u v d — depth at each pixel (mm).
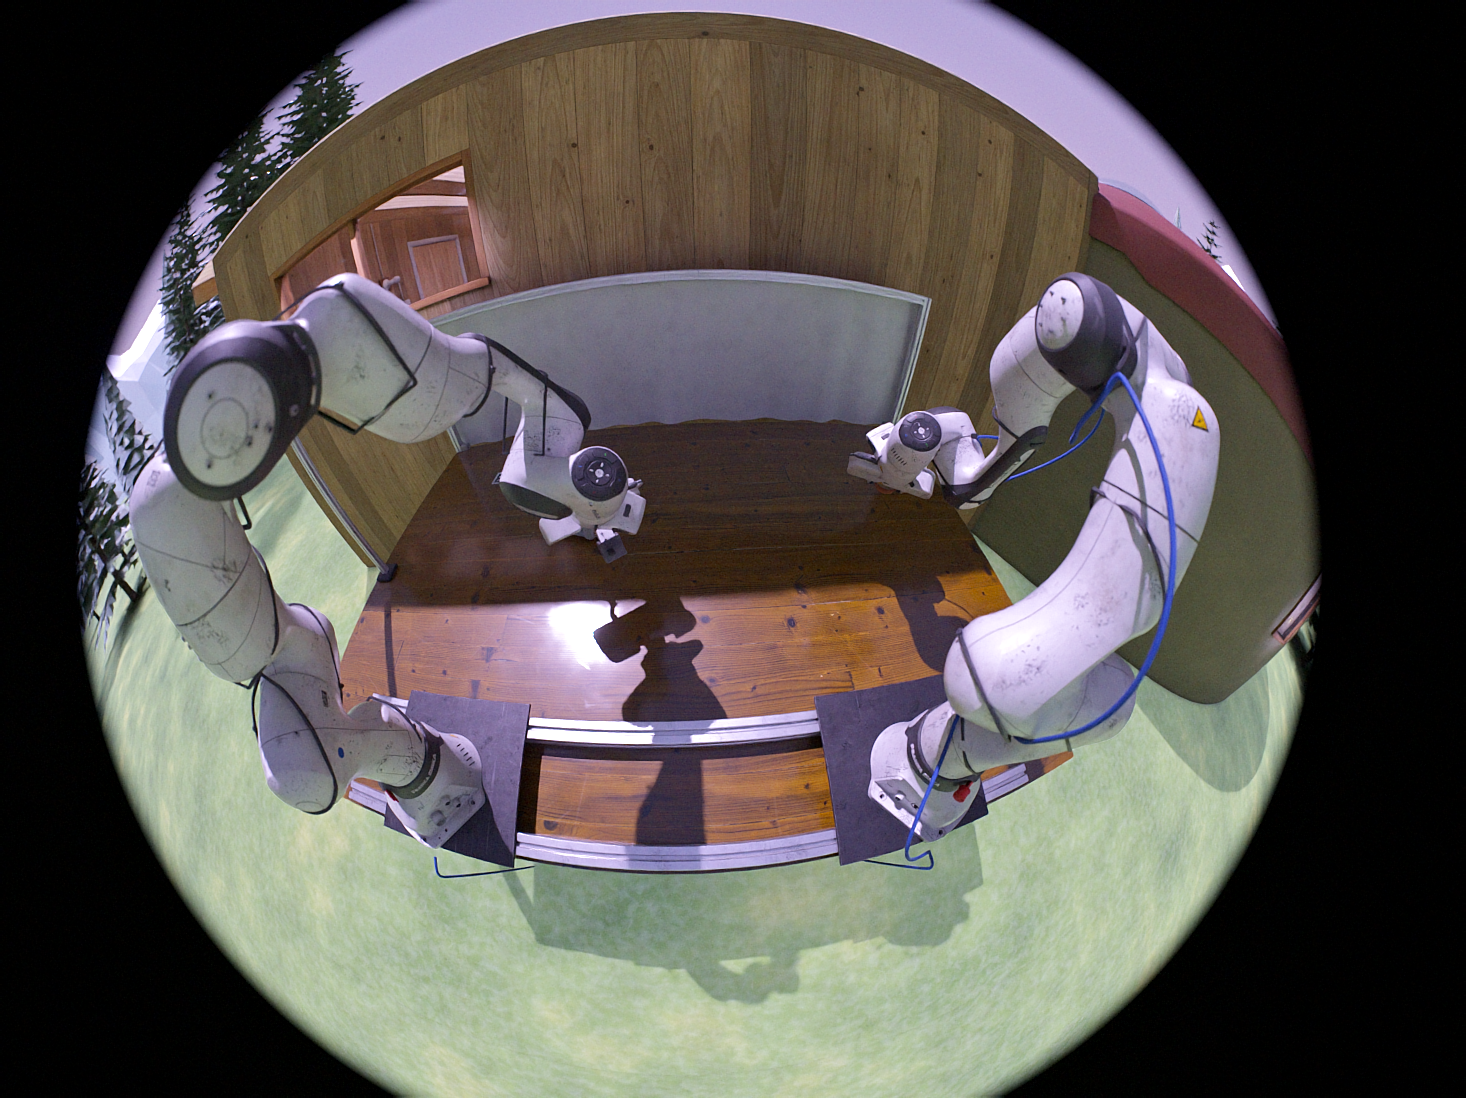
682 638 709
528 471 420
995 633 232
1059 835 773
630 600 771
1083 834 714
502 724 537
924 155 571
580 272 949
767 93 480
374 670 623
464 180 594
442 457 1424
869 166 656
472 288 895
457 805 403
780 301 966
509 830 415
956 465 496
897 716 536
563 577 815
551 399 421
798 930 798
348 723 244
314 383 126
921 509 959
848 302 945
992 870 789
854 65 331
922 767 367
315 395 131
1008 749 263
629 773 533
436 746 398
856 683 630
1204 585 638
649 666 669
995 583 768
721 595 777
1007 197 592
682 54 356
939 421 477
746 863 403
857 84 398
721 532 903
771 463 1101
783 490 1011
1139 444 122
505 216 741
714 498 990
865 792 456
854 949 705
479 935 698
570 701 618
